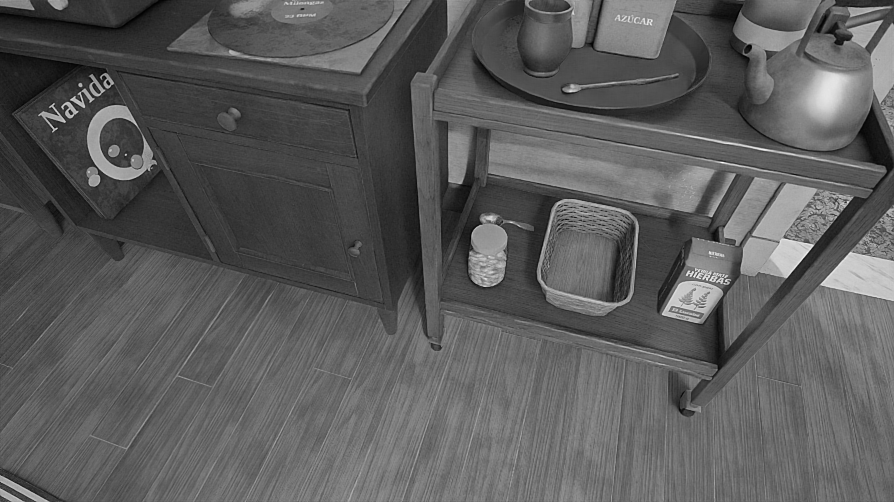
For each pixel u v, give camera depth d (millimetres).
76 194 1252
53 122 1117
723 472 1031
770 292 1316
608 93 700
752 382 1156
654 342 998
